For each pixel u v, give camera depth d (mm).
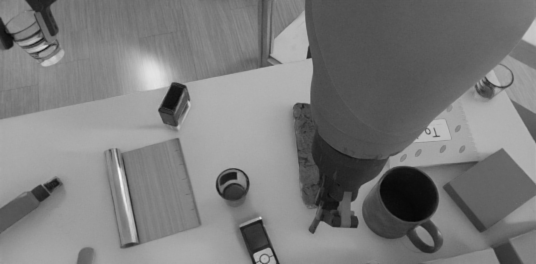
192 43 1689
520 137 709
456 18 215
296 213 641
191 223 629
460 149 684
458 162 674
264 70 755
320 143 389
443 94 266
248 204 646
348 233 630
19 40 516
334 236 628
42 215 630
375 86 261
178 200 644
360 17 235
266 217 637
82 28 1707
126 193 628
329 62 281
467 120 711
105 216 632
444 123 705
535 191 642
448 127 702
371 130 311
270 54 1493
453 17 214
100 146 681
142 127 698
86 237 617
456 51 230
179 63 1644
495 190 641
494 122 721
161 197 645
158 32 1708
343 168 385
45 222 625
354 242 624
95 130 694
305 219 638
